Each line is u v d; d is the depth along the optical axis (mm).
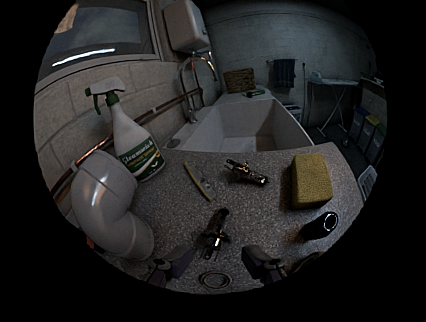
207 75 1077
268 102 685
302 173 107
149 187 190
